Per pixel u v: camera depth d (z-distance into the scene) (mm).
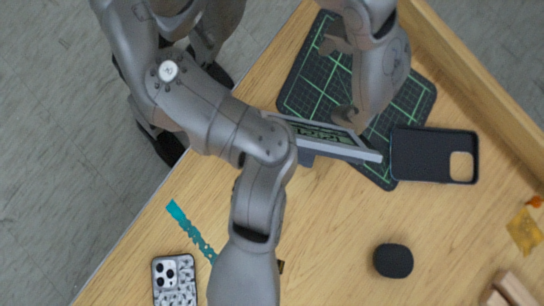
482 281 973
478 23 1904
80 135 1862
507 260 977
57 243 1830
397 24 661
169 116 657
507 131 968
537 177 987
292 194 984
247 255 638
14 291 1816
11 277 1820
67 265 1824
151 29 704
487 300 943
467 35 1900
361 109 726
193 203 982
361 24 644
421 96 999
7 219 1836
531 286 973
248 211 614
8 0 1900
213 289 670
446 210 984
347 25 663
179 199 982
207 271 972
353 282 972
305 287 971
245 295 653
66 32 1892
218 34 1387
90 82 1877
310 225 980
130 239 976
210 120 638
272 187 608
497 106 945
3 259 1824
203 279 971
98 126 1865
